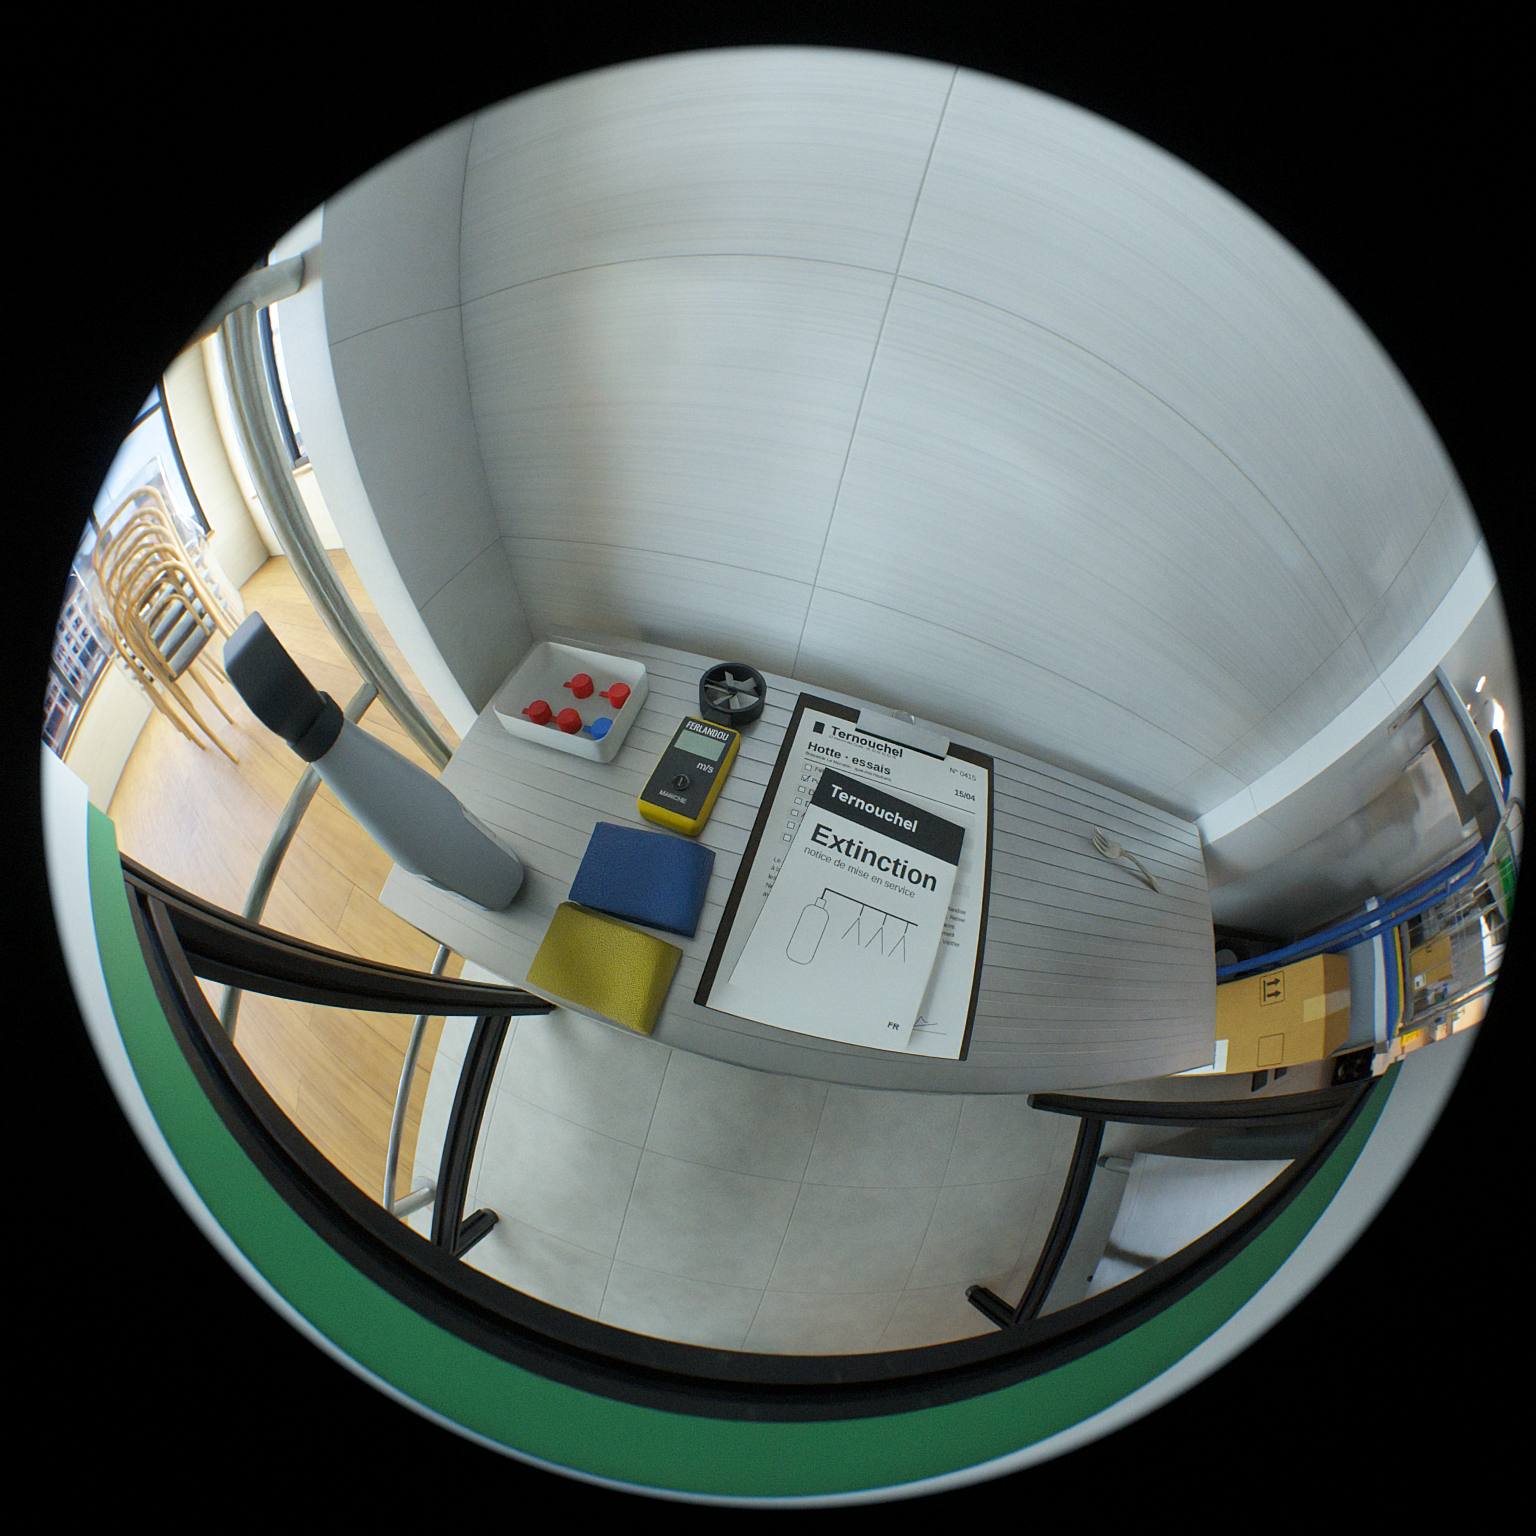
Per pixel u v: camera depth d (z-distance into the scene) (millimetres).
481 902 254
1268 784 351
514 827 324
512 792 339
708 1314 330
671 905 299
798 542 350
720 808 365
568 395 239
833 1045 278
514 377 214
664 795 332
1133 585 274
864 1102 639
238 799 600
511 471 308
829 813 369
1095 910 365
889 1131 609
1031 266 91
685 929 293
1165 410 137
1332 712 223
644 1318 297
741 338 194
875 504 301
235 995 116
